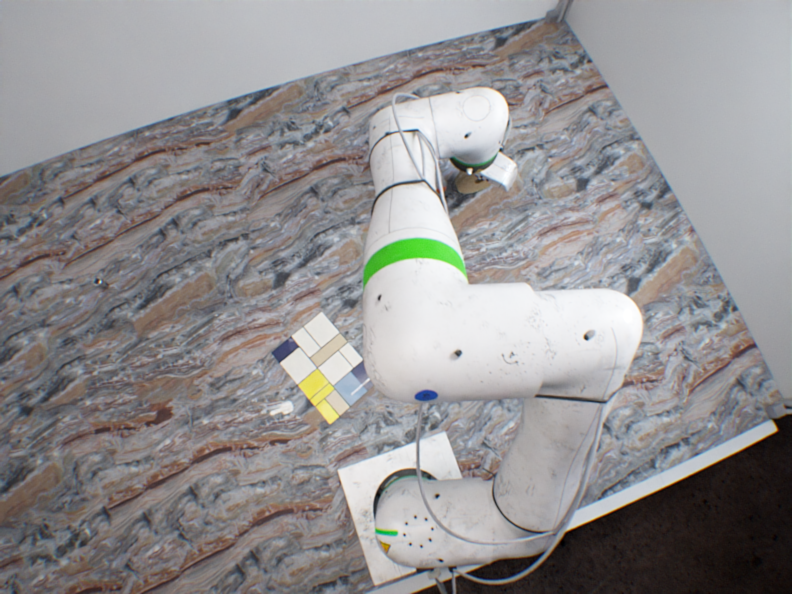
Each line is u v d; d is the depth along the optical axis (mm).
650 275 1084
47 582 876
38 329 1041
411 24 1204
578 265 1091
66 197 1147
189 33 1005
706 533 1713
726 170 967
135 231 1117
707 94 947
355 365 1019
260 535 914
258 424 981
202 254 1098
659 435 972
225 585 884
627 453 962
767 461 1793
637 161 1180
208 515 924
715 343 1034
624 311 450
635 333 447
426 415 987
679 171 1107
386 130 696
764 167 872
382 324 451
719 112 933
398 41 1247
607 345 442
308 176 1162
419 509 691
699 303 1063
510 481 635
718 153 973
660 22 997
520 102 1233
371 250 535
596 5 1178
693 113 1003
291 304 1061
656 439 970
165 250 1101
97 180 1162
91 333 1039
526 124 1211
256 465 955
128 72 1038
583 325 444
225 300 1064
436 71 1264
